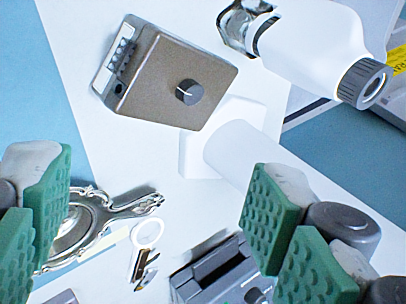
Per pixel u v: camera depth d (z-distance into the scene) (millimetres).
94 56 226
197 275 455
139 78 211
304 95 830
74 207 291
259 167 100
